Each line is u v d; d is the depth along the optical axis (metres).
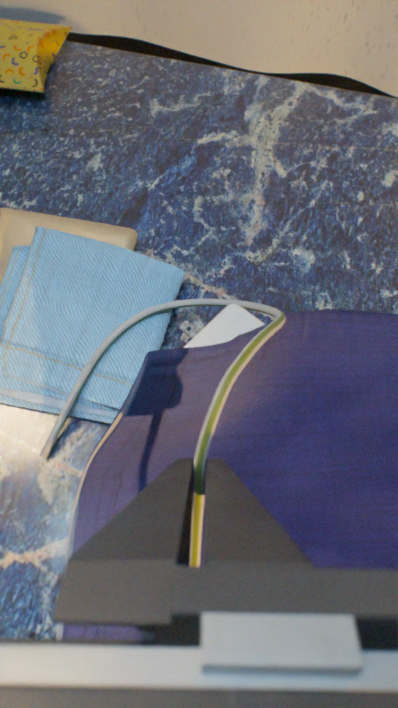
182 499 0.114
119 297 0.274
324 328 0.270
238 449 0.245
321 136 0.375
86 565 0.076
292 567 0.076
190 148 0.364
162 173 0.350
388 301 0.298
